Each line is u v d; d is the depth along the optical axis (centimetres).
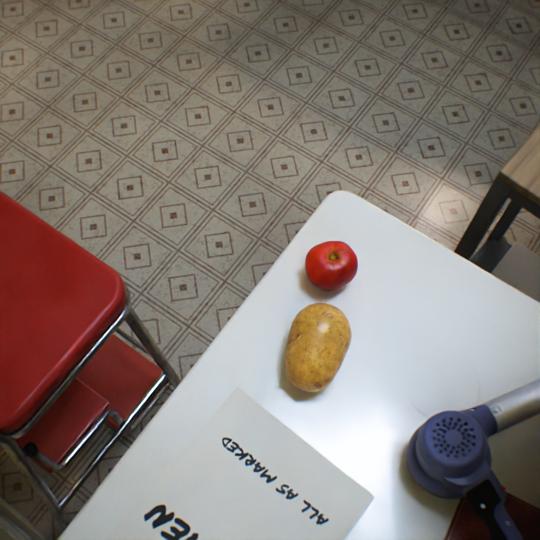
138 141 194.8
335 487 75.4
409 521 74.0
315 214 91.5
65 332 102.5
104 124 197.4
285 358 78.2
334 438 78.0
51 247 109.0
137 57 209.2
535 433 78.6
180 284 174.8
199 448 77.2
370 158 193.6
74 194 186.4
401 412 79.5
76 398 132.0
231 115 199.6
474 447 68.2
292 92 203.9
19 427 98.7
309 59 210.0
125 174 189.6
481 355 82.9
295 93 203.8
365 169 191.9
